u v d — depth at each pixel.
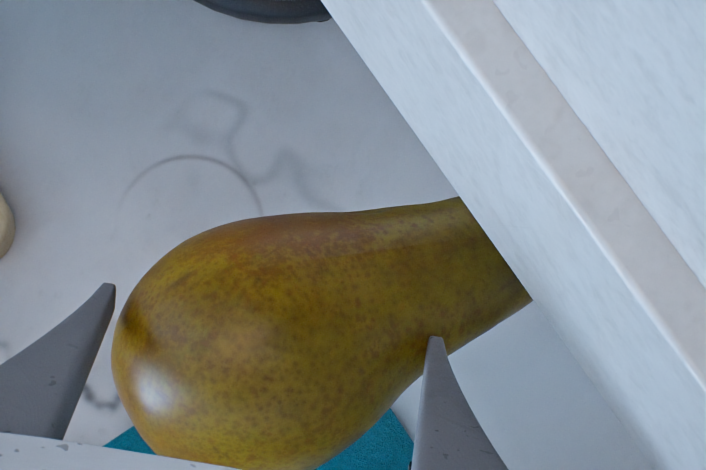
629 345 0.290
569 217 0.280
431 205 0.520
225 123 0.852
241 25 0.865
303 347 0.483
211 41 0.863
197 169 0.846
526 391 0.816
